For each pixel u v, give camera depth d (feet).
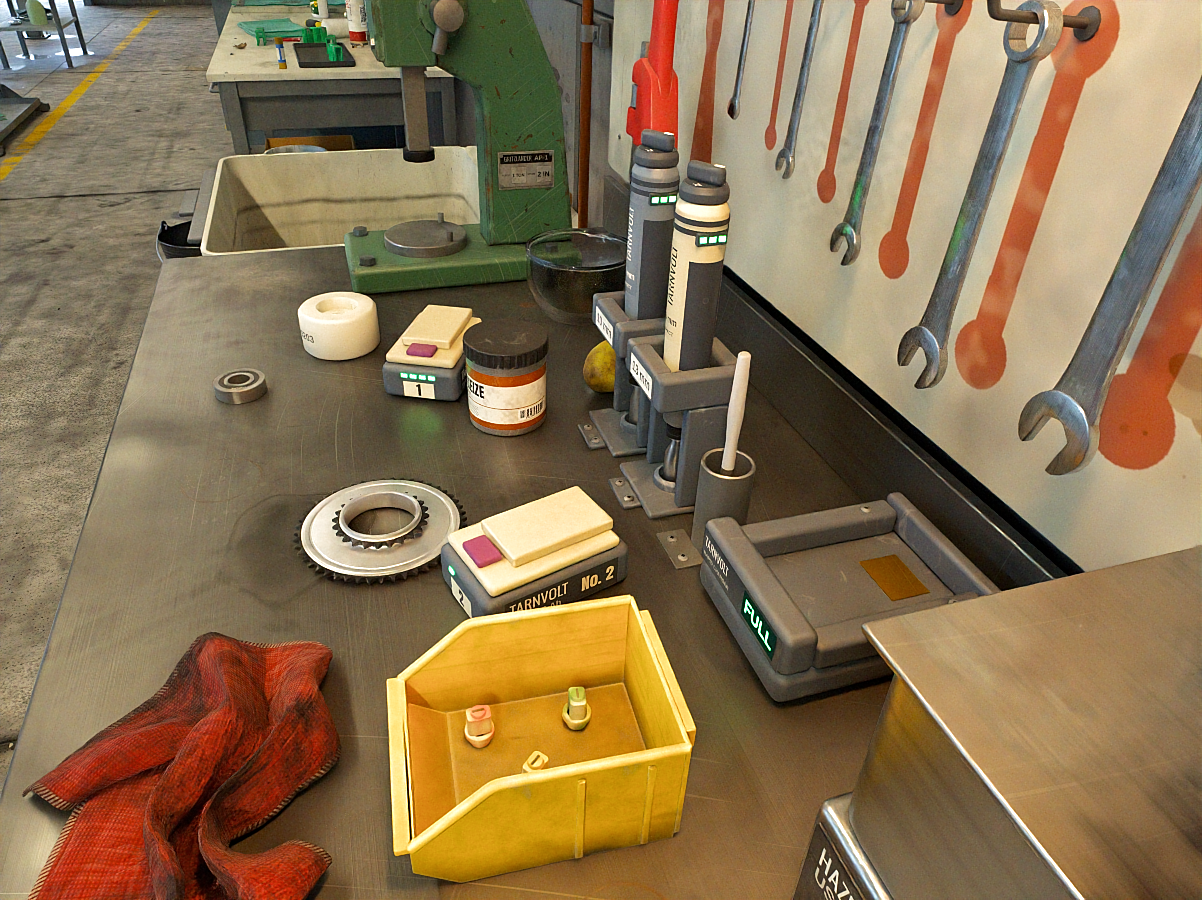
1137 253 1.207
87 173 14.388
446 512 2.129
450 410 2.587
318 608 1.861
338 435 2.449
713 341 2.121
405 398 2.639
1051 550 1.758
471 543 1.818
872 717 1.661
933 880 0.942
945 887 0.922
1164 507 1.373
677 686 1.403
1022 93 1.384
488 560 1.779
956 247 1.554
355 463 2.333
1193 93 1.112
